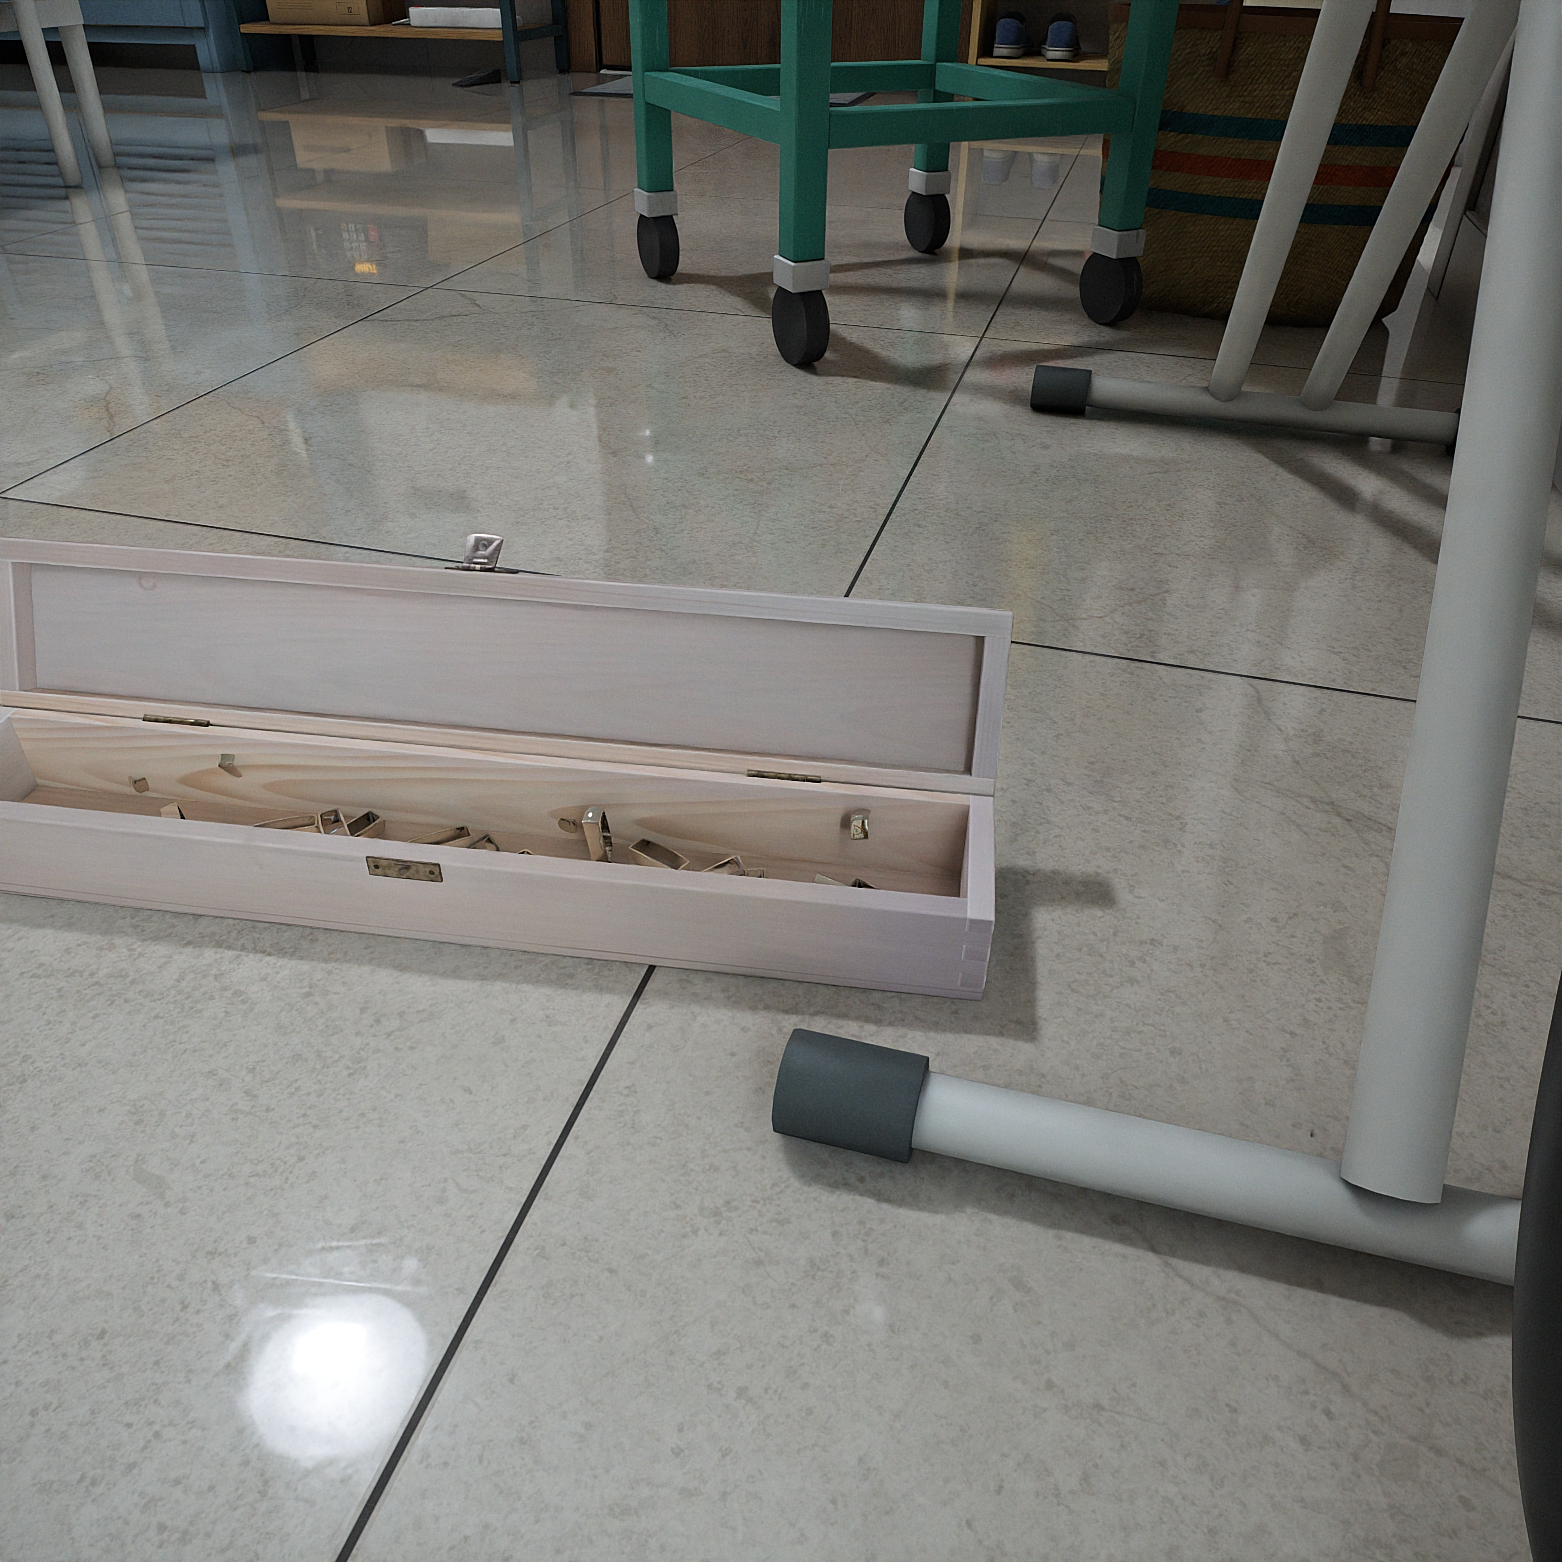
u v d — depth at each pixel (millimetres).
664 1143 398
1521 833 541
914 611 477
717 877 444
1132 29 1073
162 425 943
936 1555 298
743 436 938
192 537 775
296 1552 296
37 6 1693
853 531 796
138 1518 301
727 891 438
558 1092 415
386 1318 347
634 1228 372
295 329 1163
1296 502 848
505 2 2800
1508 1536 302
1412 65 1072
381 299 1256
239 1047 429
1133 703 626
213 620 525
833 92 1312
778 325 1089
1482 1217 345
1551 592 740
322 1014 442
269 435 927
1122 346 1154
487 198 1711
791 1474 314
